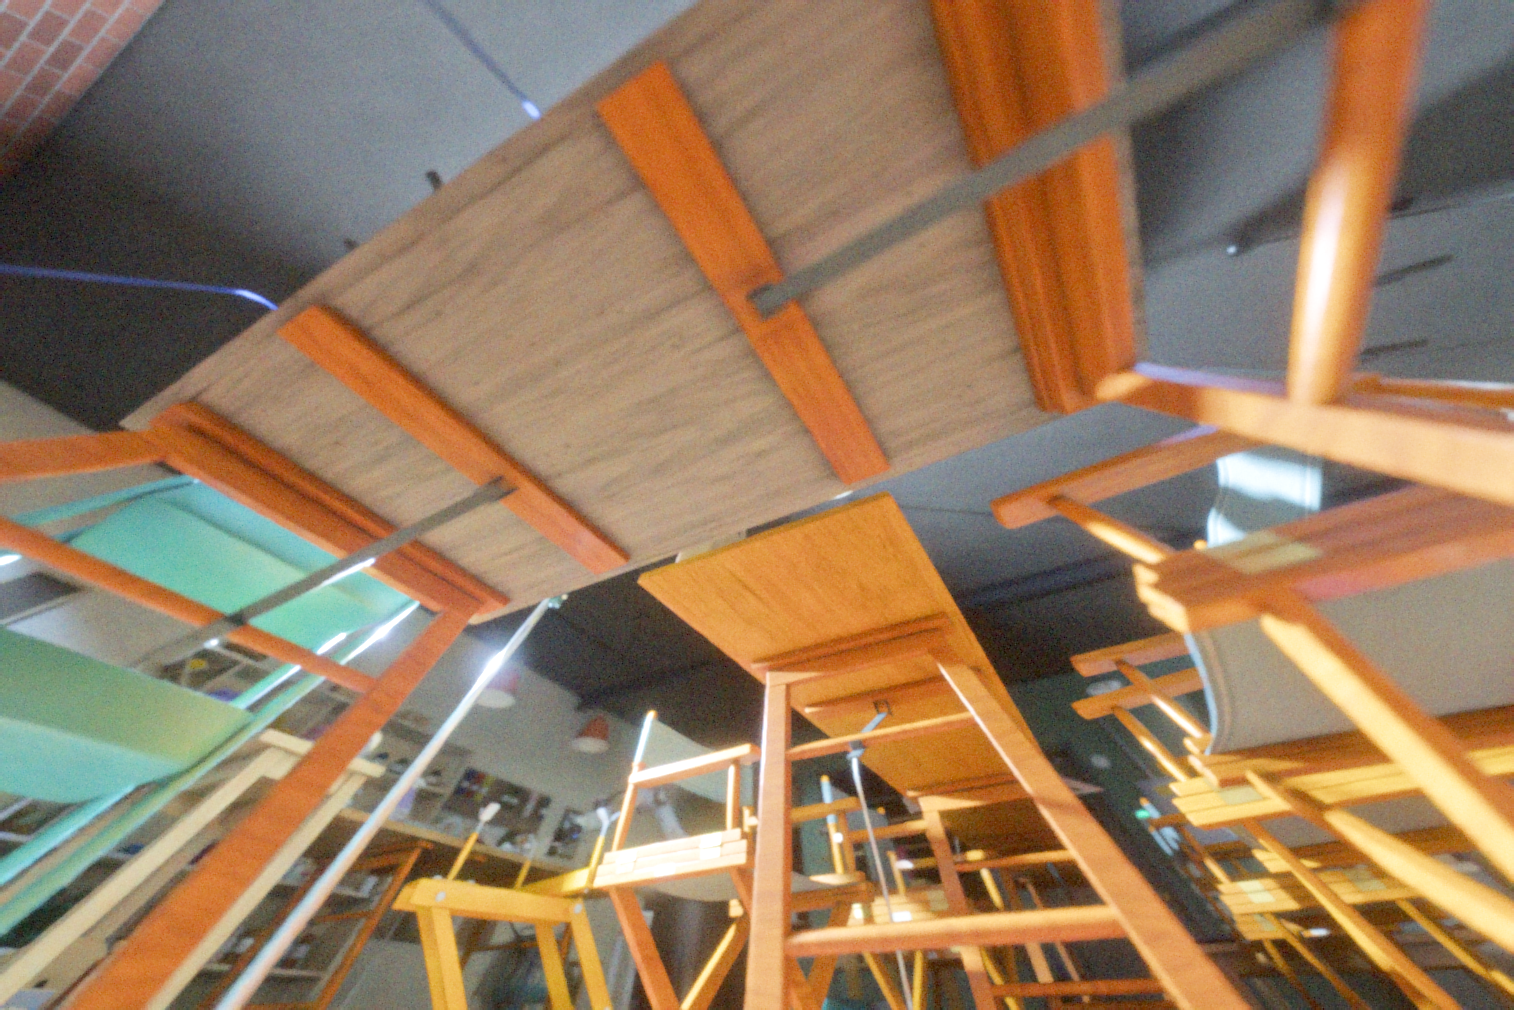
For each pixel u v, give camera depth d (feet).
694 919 4.776
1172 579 1.102
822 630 2.661
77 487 8.637
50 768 1.506
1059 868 6.221
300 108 6.104
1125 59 5.822
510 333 1.487
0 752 1.423
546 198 1.250
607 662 14.982
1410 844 2.388
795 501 1.952
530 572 2.241
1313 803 1.358
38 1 4.996
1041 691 15.345
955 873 3.631
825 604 2.503
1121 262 1.101
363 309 1.438
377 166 6.509
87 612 7.901
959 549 11.597
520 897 3.707
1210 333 8.078
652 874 2.674
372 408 1.661
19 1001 2.874
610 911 12.908
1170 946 1.179
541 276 1.377
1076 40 0.856
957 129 1.158
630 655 14.716
